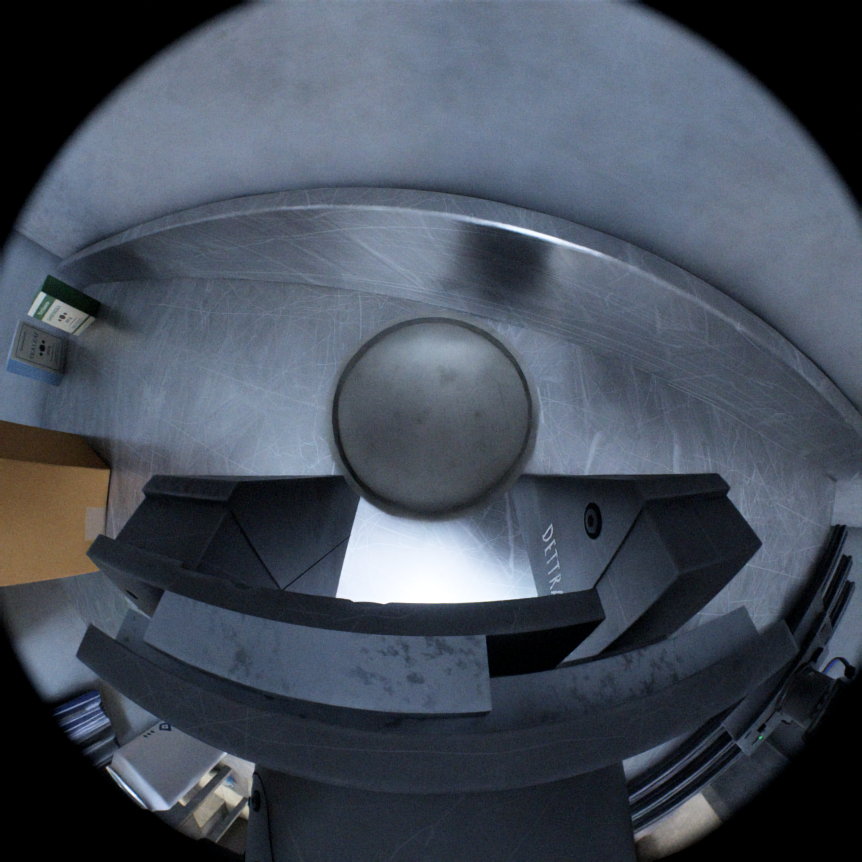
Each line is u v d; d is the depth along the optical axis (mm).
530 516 111
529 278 161
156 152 91
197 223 155
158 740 94
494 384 118
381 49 54
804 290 76
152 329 263
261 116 87
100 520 228
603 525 58
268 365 237
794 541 174
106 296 296
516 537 205
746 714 126
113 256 203
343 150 118
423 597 205
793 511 178
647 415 207
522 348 221
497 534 207
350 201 136
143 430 245
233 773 693
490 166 115
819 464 171
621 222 119
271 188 152
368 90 77
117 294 289
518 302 190
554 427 212
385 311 233
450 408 119
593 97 59
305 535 75
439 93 77
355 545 213
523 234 127
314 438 225
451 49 53
